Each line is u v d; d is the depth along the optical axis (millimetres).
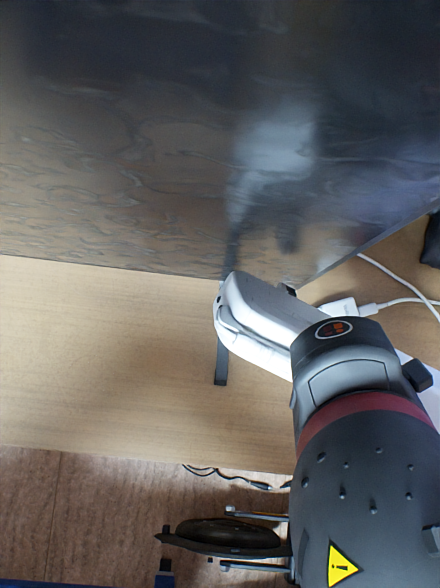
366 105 209
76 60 200
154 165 299
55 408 715
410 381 404
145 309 733
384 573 262
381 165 264
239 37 175
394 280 753
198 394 725
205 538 1228
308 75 192
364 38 168
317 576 281
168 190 340
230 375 730
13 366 717
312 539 291
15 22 180
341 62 182
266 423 726
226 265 568
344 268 751
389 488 285
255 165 282
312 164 272
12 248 612
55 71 209
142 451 715
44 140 281
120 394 720
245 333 430
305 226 387
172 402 723
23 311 725
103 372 722
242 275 482
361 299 748
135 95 221
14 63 207
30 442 709
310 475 319
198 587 1409
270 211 360
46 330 724
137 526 1416
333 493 297
